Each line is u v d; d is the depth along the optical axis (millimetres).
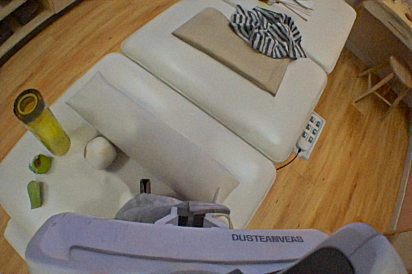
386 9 1256
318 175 1528
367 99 1899
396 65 1491
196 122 783
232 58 877
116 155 665
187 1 977
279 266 139
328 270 54
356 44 2004
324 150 1604
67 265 98
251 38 900
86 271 97
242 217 711
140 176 688
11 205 567
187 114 786
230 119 819
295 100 898
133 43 843
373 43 1878
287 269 65
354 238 58
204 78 845
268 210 1380
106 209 635
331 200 1486
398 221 1453
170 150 597
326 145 1622
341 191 1525
